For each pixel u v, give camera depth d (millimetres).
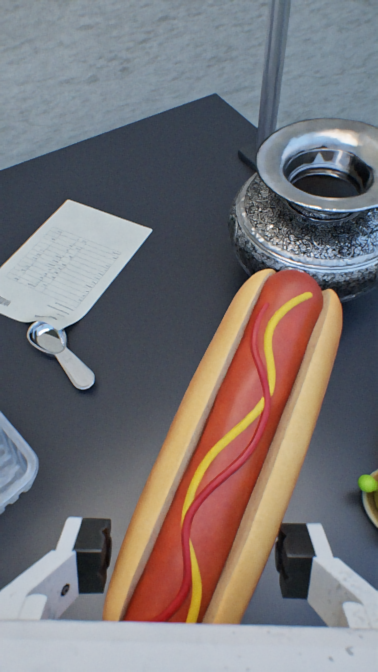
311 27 910
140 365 537
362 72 1060
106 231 662
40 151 825
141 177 727
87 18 708
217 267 616
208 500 152
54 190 718
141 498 162
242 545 150
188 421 162
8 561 427
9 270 628
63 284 610
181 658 107
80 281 612
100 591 154
